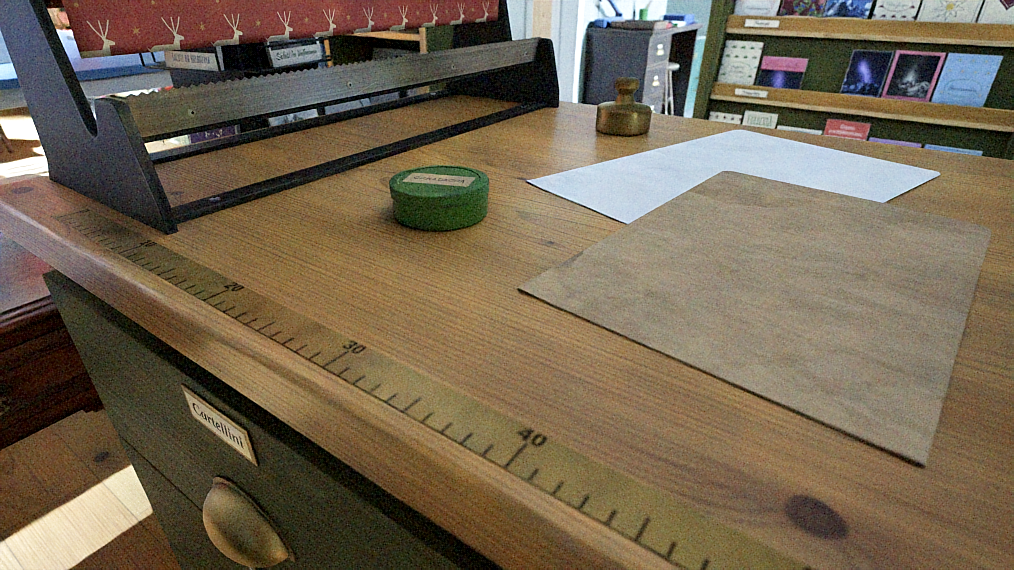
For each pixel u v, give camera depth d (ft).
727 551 0.545
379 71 1.668
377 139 1.947
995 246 1.175
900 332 0.880
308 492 1.034
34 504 4.188
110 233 1.220
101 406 2.409
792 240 1.182
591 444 0.673
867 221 1.280
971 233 1.219
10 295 2.110
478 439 0.677
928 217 1.302
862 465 0.645
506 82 2.523
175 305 0.965
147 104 1.182
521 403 0.738
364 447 0.743
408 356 0.829
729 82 6.090
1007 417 0.716
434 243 1.183
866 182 1.532
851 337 0.868
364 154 1.723
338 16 1.738
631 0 14.604
